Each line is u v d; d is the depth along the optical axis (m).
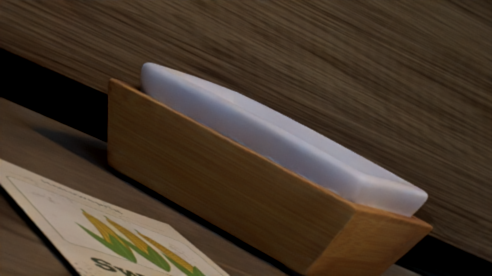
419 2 0.675
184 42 0.646
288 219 0.510
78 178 0.505
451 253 0.776
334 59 0.669
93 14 0.631
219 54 0.652
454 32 0.684
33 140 0.543
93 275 0.353
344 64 0.671
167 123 0.534
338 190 0.505
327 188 0.506
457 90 0.691
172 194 0.538
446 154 0.698
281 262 0.514
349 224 0.498
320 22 0.663
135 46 0.640
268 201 0.514
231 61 0.655
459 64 0.688
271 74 0.662
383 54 0.676
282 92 0.665
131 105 0.543
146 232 0.449
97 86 0.639
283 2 0.655
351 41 0.669
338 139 0.679
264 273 0.492
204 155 0.527
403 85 0.682
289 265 0.512
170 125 0.534
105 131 0.704
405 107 0.685
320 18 0.662
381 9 0.670
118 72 0.640
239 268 0.479
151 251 0.417
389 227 0.535
